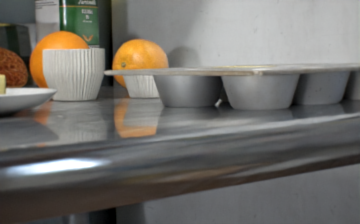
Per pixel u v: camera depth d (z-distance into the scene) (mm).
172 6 1335
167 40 1348
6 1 1345
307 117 647
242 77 733
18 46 1311
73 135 538
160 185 525
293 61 1168
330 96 800
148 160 517
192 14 1304
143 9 1385
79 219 1321
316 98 798
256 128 590
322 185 1144
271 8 1191
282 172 610
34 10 1382
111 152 499
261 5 1204
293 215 1183
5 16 1345
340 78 799
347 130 657
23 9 1367
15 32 1307
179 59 1330
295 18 1161
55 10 1226
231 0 1245
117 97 990
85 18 1240
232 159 568
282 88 736
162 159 525
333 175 1130
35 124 628
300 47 1158
